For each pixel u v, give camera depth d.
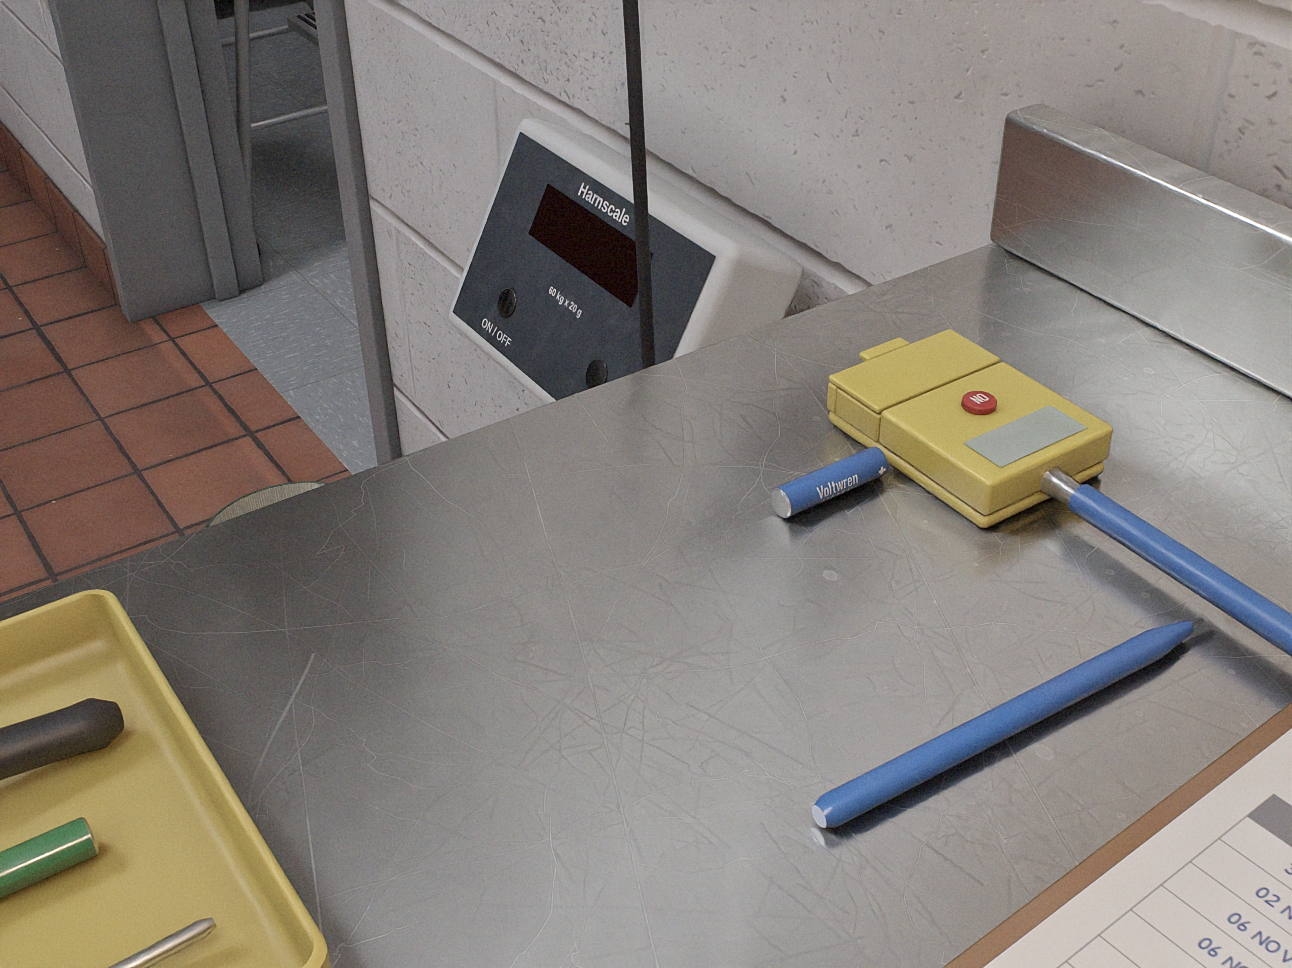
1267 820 0.387
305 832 0.393
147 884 0.376
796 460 0.526
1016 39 0.660
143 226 2.326
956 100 0.704
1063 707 0.421
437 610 0.464
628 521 0.499
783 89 0.810
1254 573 0.474
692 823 0.393
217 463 2.075
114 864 0.381
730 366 0.578
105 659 0.443
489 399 1.296
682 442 0.536
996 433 0.502
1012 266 0.642
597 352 0.844
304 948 0.349
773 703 0.429
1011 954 0.355
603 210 0.850
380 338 1.456
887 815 0.395
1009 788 0.402
